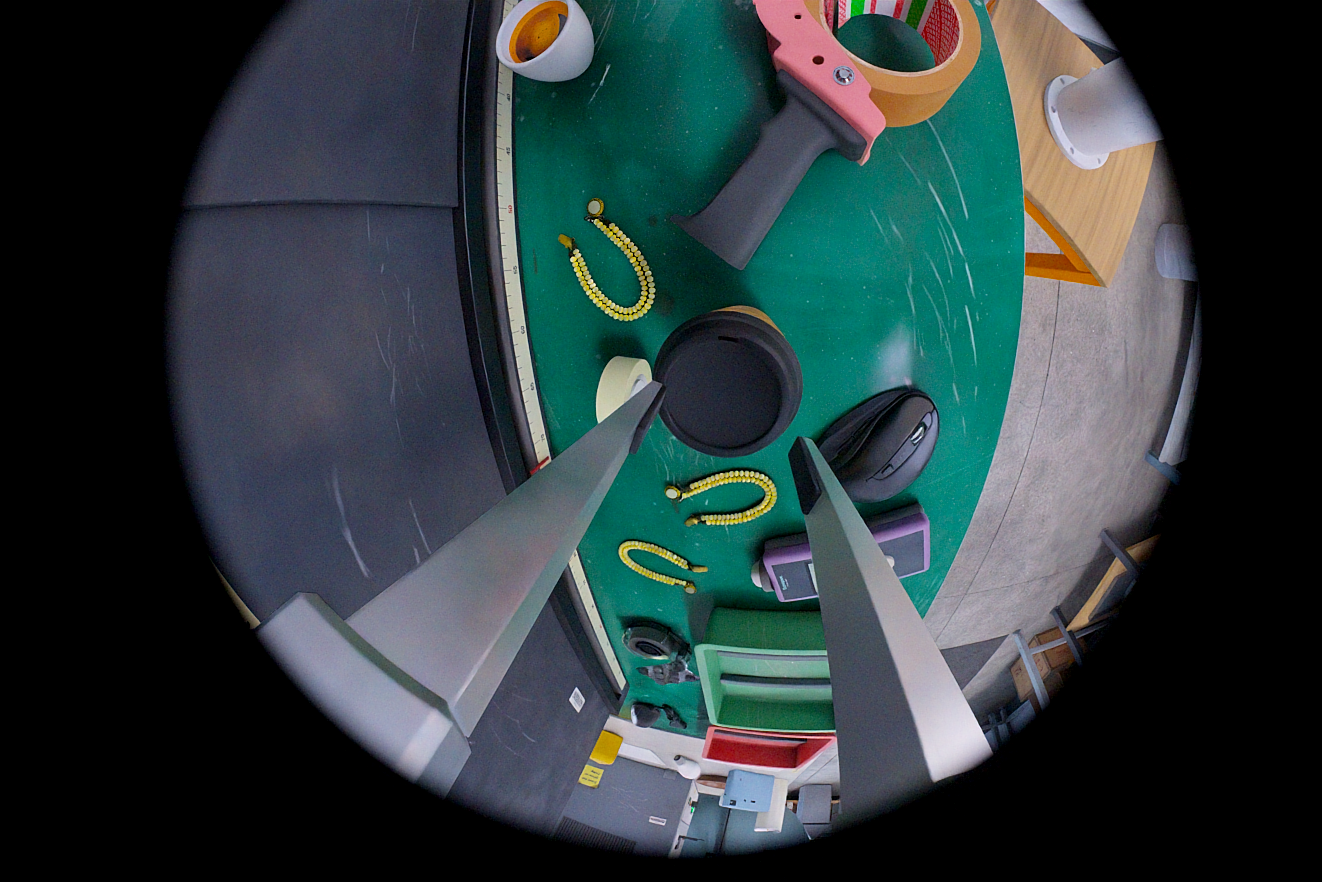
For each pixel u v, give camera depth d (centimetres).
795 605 28.5
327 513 11.3
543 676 25.4
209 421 6.0
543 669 25.7
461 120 19.4
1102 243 23.8
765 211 18.0
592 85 22.4
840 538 6.3
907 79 12.3
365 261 14.9
